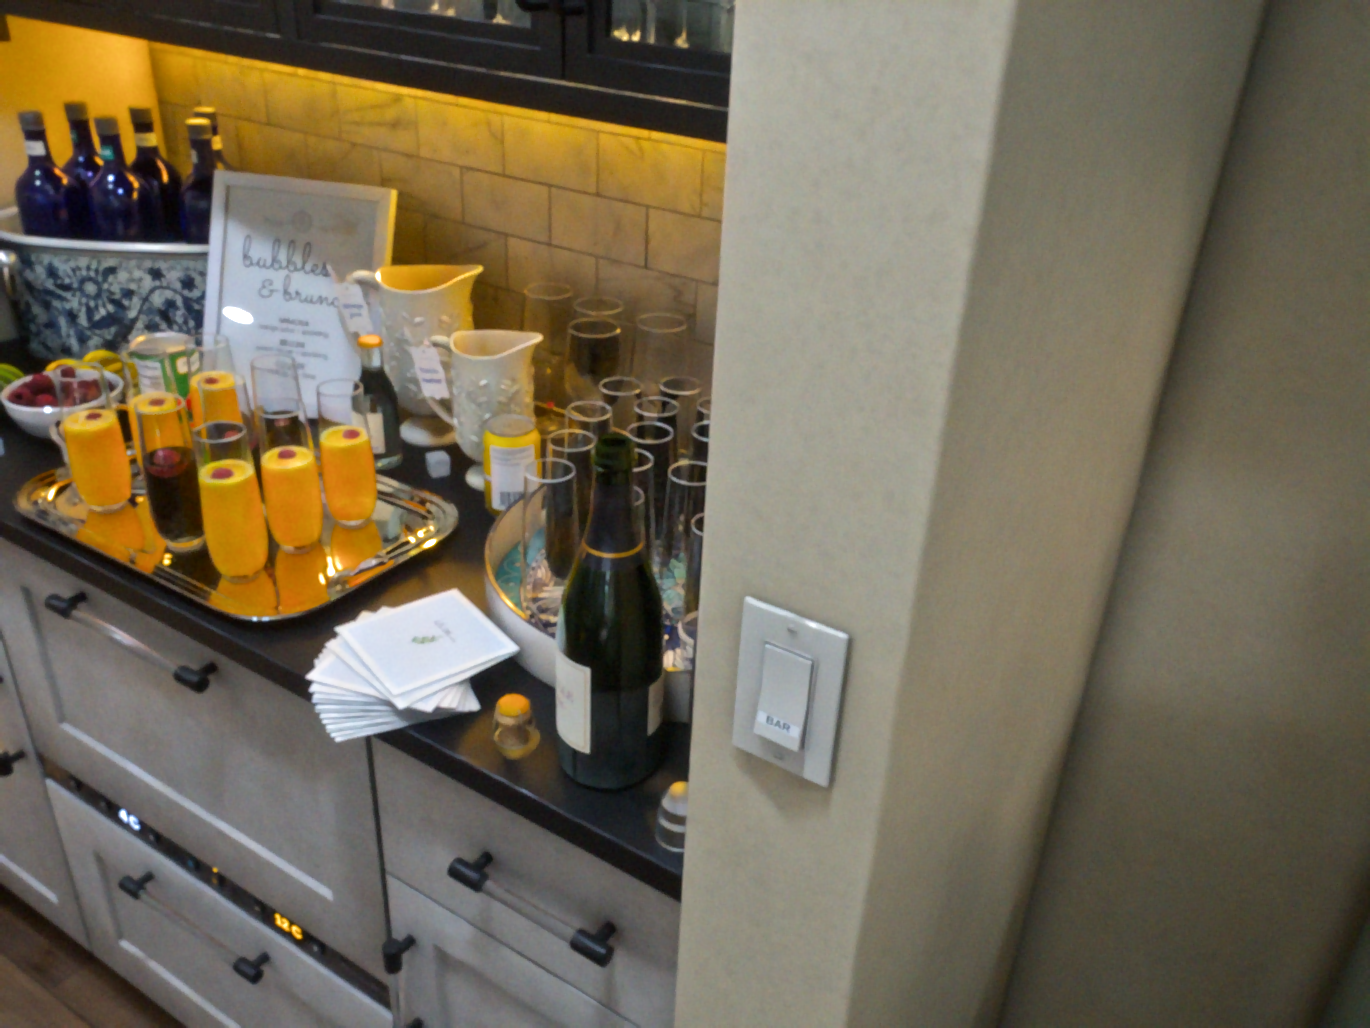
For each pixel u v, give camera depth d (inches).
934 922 38.17
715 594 28.07
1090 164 26.12
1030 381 27.49
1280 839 50.66
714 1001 34.39
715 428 26.11
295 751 47.24
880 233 22.10
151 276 62.91
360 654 41.74
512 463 51.14
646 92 38.75
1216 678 49.41
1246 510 46.01
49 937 75.74
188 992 63.87
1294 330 42.59
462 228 63.01
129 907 64.32
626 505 33.85
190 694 50.43
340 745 44.53
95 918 67.20
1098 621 49.76
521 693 41.93
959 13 19.78
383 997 51.19
